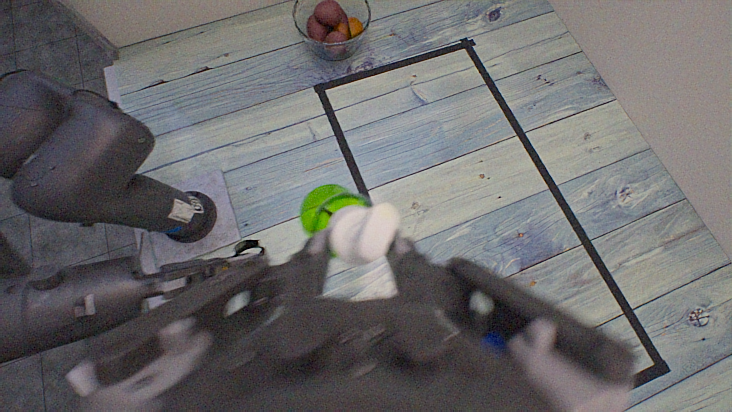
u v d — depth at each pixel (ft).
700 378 1.886
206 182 2.117
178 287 0.861
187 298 0.268
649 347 1.928
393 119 2.334
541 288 2.012
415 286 0.261
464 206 2.155
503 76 2.469
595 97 2.437
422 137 2.297
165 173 2.165
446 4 2.663
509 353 0.270
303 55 2.475
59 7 1.981
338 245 0.476
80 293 0.803
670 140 2.180
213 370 0.187
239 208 2.109
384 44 2.527
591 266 2.061
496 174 2.229
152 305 1.930
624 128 2.365
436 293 0.249
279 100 2.354
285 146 2.248
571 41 2.586
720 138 1.913
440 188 2.188
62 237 4.917
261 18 2.568
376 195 2.161
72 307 0.787
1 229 4.927
